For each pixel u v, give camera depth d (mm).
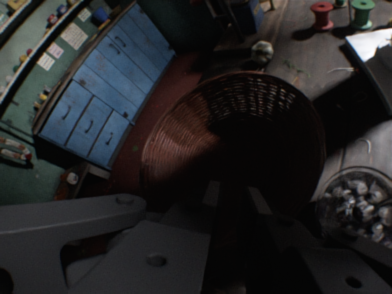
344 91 240
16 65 1013
